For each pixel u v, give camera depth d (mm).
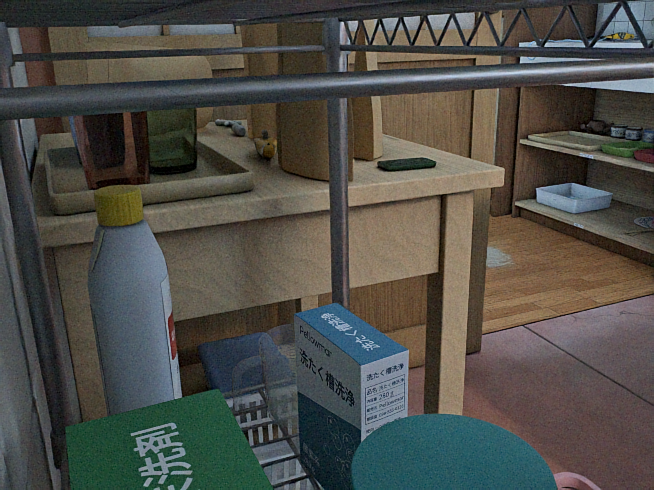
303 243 725
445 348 843
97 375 661
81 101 120
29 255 508
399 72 146
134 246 457
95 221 596
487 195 1665
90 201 611
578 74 165
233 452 333
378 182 711
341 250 622
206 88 128
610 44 2388
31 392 538
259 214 660
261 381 1122
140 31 1230
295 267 730
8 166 484
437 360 853
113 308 449
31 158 978
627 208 2925
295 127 739
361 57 791
